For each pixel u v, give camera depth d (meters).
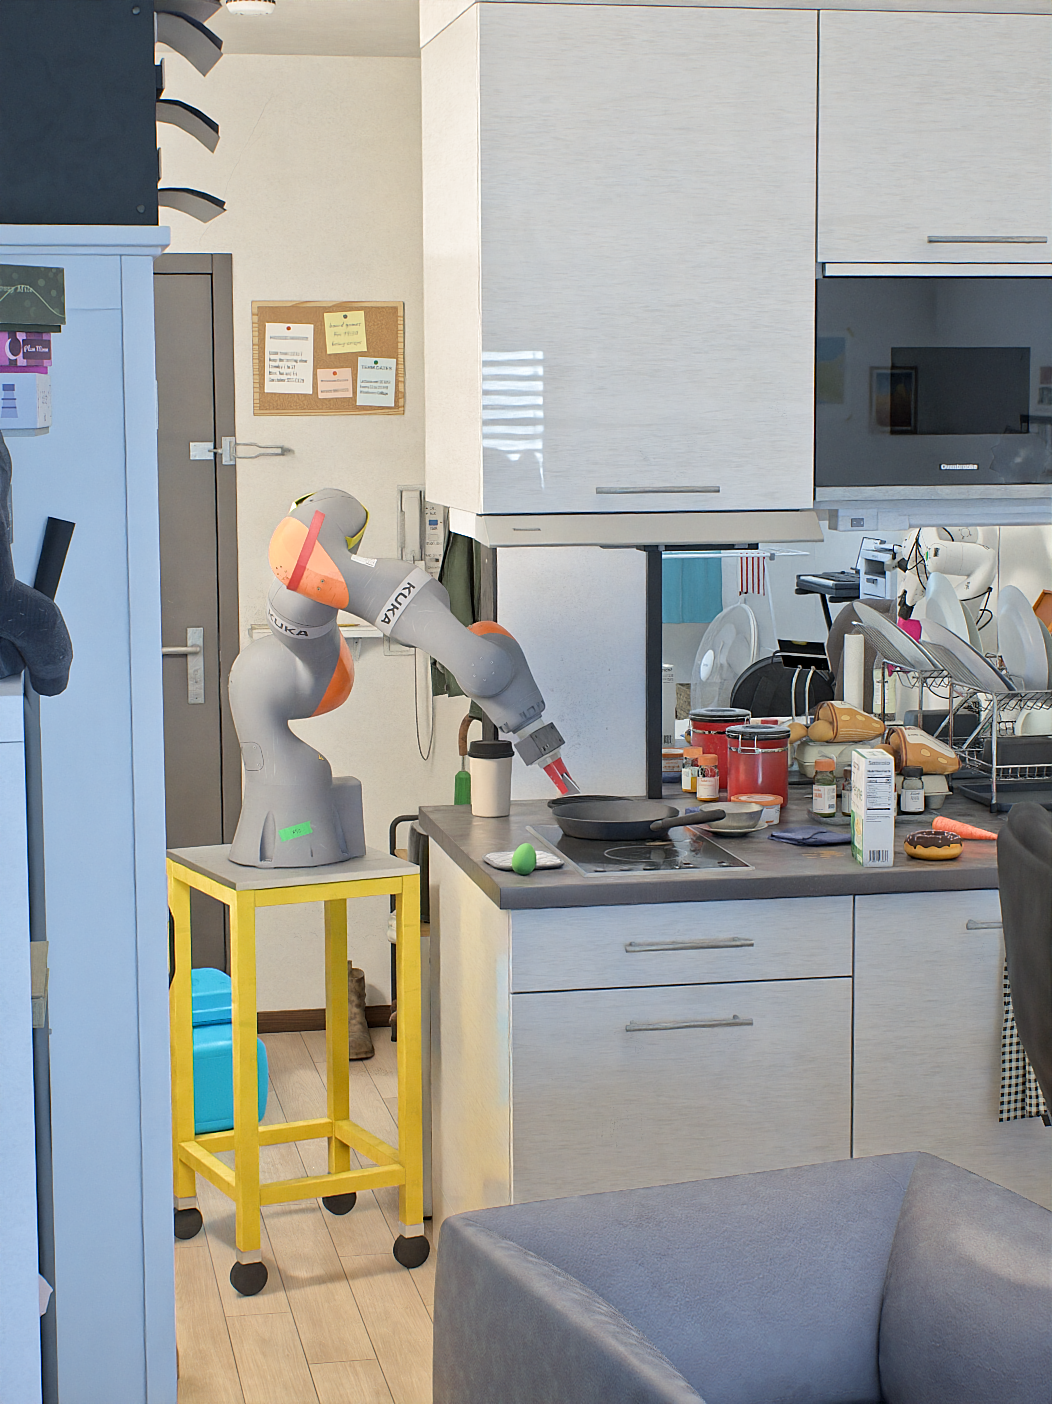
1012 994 3.484
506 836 4.794
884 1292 3.227
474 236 4.479
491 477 4.482
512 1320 2.918
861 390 4.590
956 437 4.632
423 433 6.926
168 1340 3.086
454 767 7.046
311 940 7.024
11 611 2.179
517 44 4.406
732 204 4.509
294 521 4.696
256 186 6.768
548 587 5.157
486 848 4.668
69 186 2.915
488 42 4.396
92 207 2.922
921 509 4.690
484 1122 4.625
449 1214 5.042
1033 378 4.645
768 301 4.541
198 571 6.848
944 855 4.512
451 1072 4.970
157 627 2.987
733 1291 3.137
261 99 6.746
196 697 6.877
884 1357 3.187
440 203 4.817
